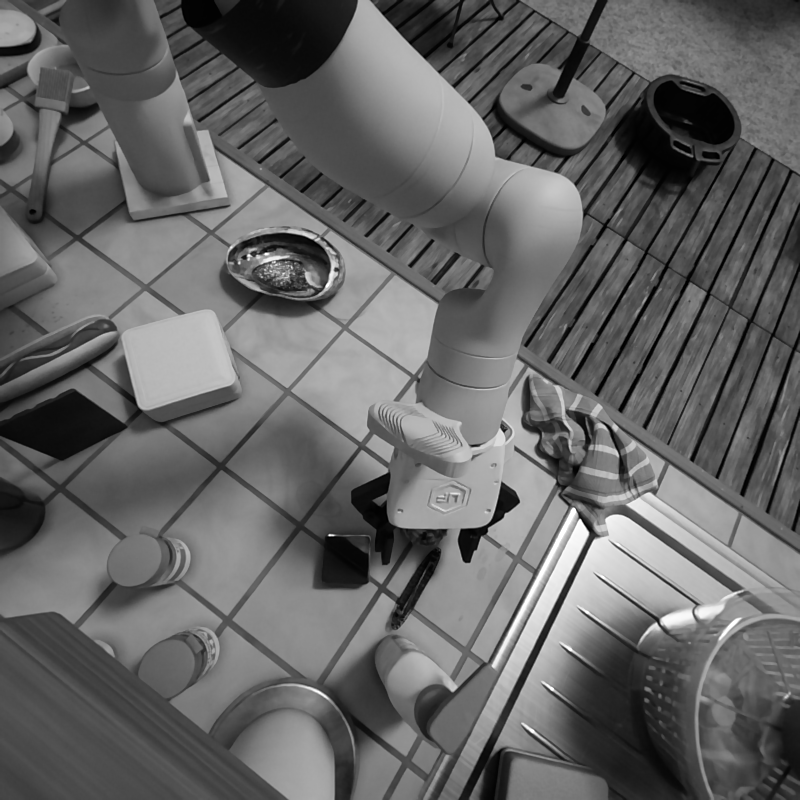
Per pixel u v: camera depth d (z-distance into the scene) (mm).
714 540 610
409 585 532
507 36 2378
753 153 2360
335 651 500
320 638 502
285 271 648
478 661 520
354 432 588
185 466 541
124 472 528
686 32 2640
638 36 2550
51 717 90
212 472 545
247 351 603
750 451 1723
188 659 395
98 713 91
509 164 315
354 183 231
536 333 1753
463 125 236
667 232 2050
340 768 454
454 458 340
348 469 570
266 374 597
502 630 534
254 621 498
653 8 2672
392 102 201
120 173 647
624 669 544
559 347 1763
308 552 530
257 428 571
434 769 474
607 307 1851
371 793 461
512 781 457
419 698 352
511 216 293
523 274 308
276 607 506
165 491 528
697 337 1871
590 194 2056
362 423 593
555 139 2069
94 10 463
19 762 87
